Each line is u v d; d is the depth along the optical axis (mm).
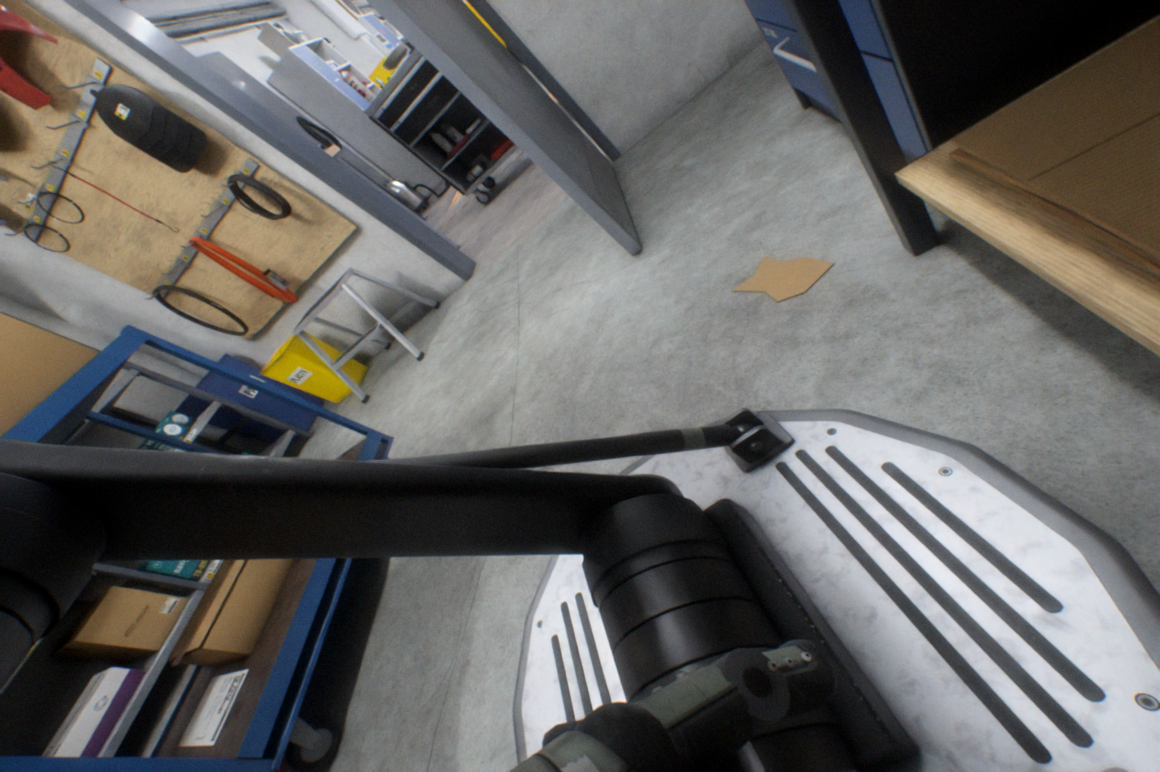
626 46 1782
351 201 2179
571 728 130
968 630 300
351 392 2767
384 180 5866
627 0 1679
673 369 1024
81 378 995
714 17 1726
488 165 3331
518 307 1829
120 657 1958
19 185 2046
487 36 1585
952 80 665
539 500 383
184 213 2172
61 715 1905
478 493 363
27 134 1897
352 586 1400
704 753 95
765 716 104
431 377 2017
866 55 723
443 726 866
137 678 1797
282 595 1183
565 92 1879
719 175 1392
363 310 2671
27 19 1628
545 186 2619
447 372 1925
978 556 319
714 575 341
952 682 292
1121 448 491
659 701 100
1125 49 508
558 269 1787
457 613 1022
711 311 1053
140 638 1856
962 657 295
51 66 1731
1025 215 512
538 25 1722
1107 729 246
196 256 2340
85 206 2128
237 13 5440
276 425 2696
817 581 373
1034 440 542
